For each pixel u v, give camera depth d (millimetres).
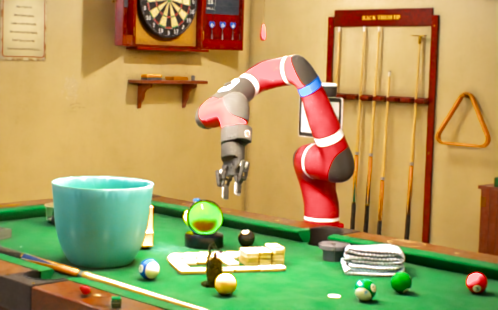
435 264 2933
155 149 5841
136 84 5701
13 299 2448
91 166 5514
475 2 5158
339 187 5855
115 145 5624
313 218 3730
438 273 2877
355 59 5736
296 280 2731
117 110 5616
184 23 5860
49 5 5236
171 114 5910
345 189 5823
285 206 6170
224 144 3061
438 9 5321
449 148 5302
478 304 2511
